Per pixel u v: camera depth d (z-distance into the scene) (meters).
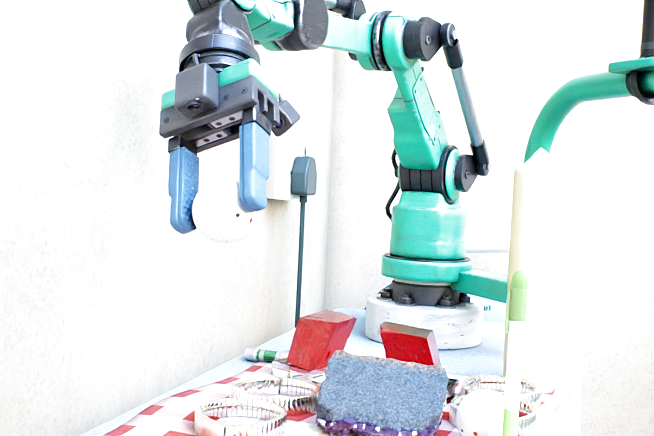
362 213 1.427
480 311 1.000
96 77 0.740
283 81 1.193
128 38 0.787
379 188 1.416
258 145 0.540
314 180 1.163
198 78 0.547
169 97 0.580
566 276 1.333
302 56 1.265
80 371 0.744
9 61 0.628
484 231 1.368
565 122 1.323
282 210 1.222
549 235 0.769
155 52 0.837
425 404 0.630
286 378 0.740
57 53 0.684
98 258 0.761
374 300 1.017
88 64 0.727
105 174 0.763
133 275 0.823
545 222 0.767
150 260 0.853
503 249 1.234
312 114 1.328
